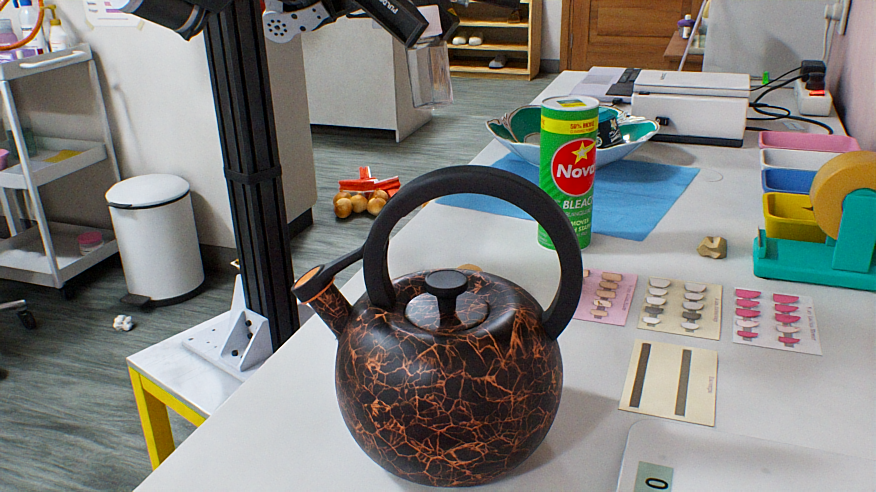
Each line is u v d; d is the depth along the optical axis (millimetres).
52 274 2370
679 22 3122
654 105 1290
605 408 629
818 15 1747
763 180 1008
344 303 559
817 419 609
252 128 1085
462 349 495
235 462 580
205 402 1133
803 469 530
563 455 577
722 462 539
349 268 2627
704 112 1266
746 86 1250
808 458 540
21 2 2323
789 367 677
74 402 1946
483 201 1073
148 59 2364
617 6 5216
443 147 3914
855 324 741
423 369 491
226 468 574
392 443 507
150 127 2472
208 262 2629
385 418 502
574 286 519
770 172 1049
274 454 587
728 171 1165
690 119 1279
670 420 612
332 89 4005
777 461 538
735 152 1251
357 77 3926
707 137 1283
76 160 2411
